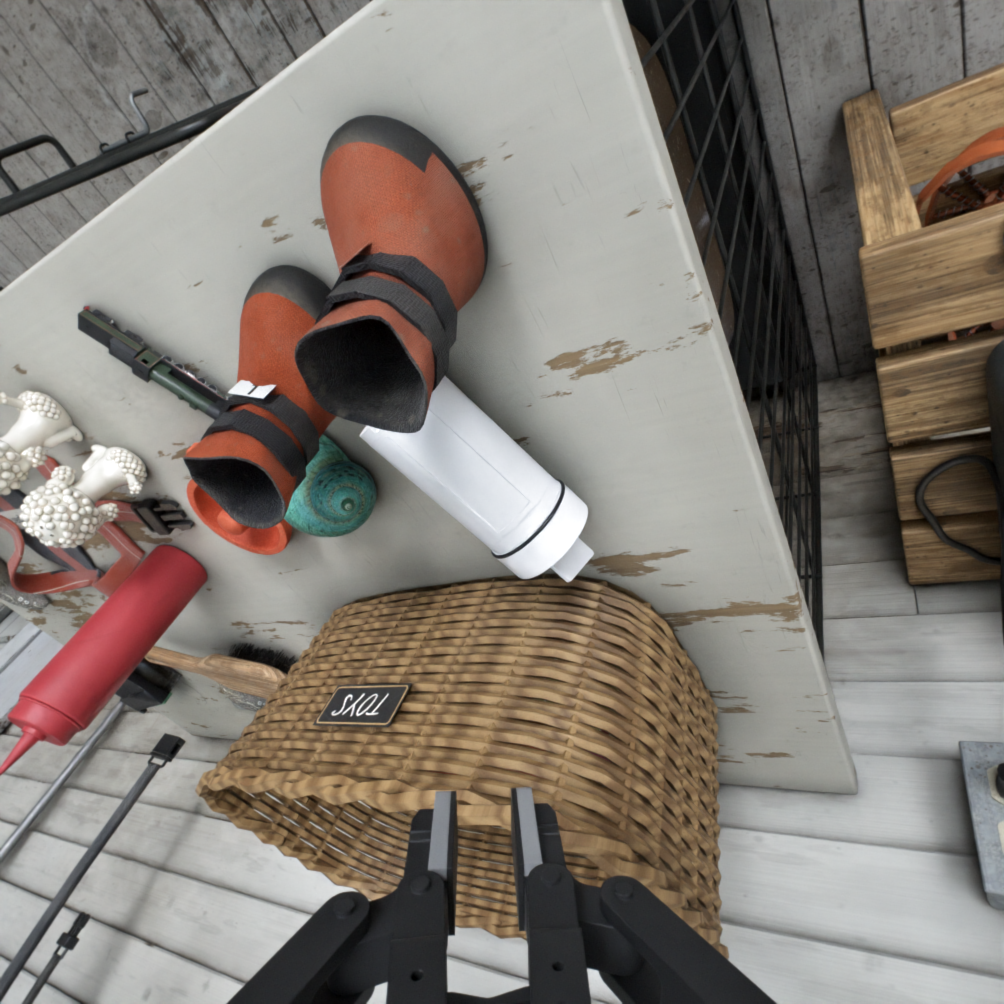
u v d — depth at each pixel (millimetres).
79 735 1207
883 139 568
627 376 296
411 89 235
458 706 356
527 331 295
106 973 748
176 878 804
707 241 395
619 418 315
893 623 613
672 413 303
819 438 861
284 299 293
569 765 312
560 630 374
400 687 389
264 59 851
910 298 438
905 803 501
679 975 135
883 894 465
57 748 1201
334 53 234
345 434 384
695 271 254
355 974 150
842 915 469
